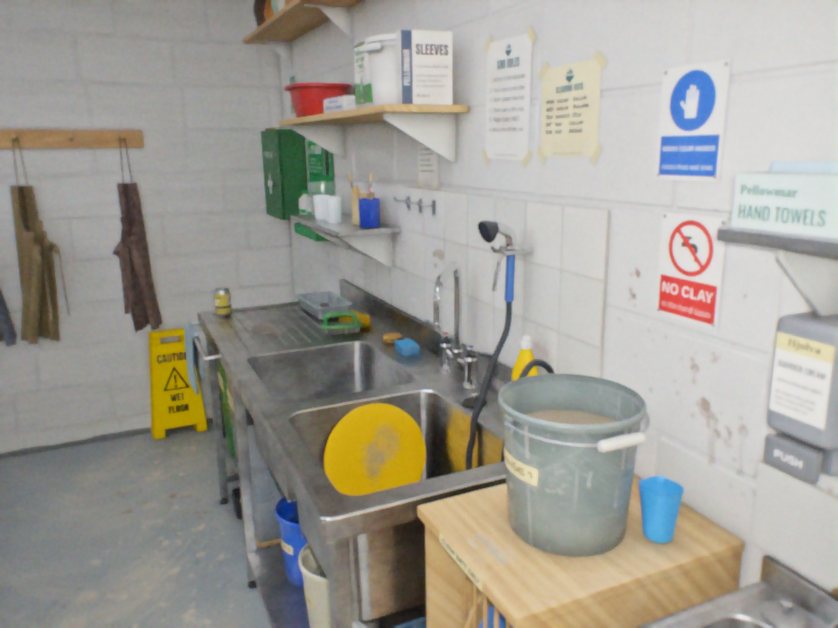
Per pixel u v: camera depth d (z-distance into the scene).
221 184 3.789
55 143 3.399
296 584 2.275
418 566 1.479
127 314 3.723
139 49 3.488
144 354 3.803
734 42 1.118
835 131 0.984
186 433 3.874
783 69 1.049
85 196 3.521
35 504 3.142
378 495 1.371
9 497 3.211
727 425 1.215
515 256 1.770
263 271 3.986
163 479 3.344
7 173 3.362
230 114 3.732
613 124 1.394
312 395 2.416
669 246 1.288
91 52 3.404
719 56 1.146
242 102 3.745
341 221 2.636
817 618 1.081
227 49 3.660
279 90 3.816
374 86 1.959
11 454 3.628
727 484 1.232
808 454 0.971
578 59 1.472
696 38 1.185
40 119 3.373
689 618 1.081
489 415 1.765
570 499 1.127
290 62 3.538
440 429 1.928
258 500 2.547
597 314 1.492
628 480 1.160
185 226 3.754
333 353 2.422
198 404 3.877
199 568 2.636
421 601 1.506
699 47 1.181
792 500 1.105
